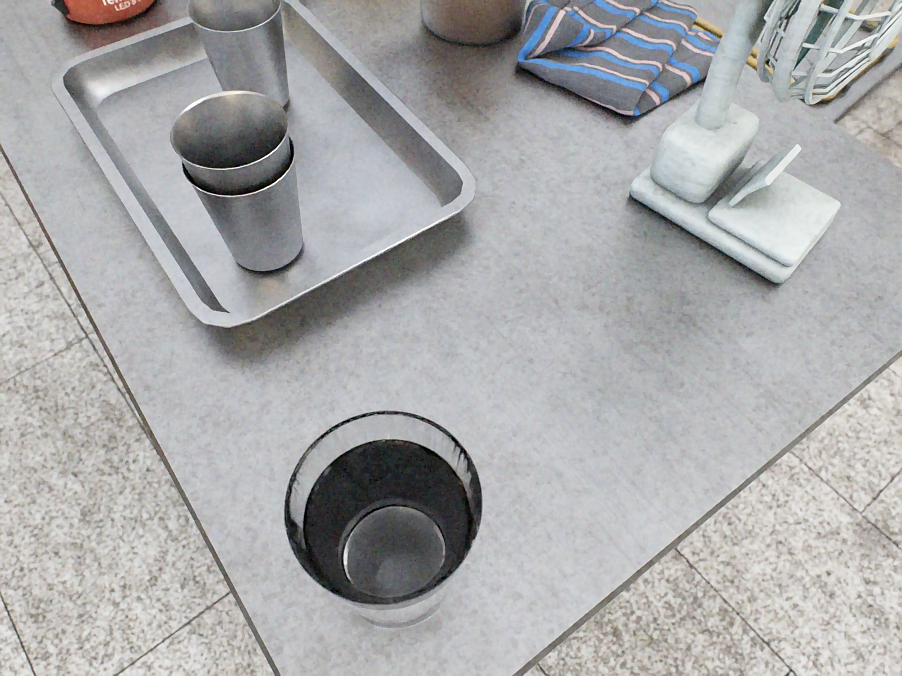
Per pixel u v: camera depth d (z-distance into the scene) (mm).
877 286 497
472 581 378
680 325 475
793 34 326
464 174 508
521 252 507
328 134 570
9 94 589
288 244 473
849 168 563
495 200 535
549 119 588
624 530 396
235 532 390
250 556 383
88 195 528
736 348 465
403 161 554
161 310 471
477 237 514
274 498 401
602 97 589
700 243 516
